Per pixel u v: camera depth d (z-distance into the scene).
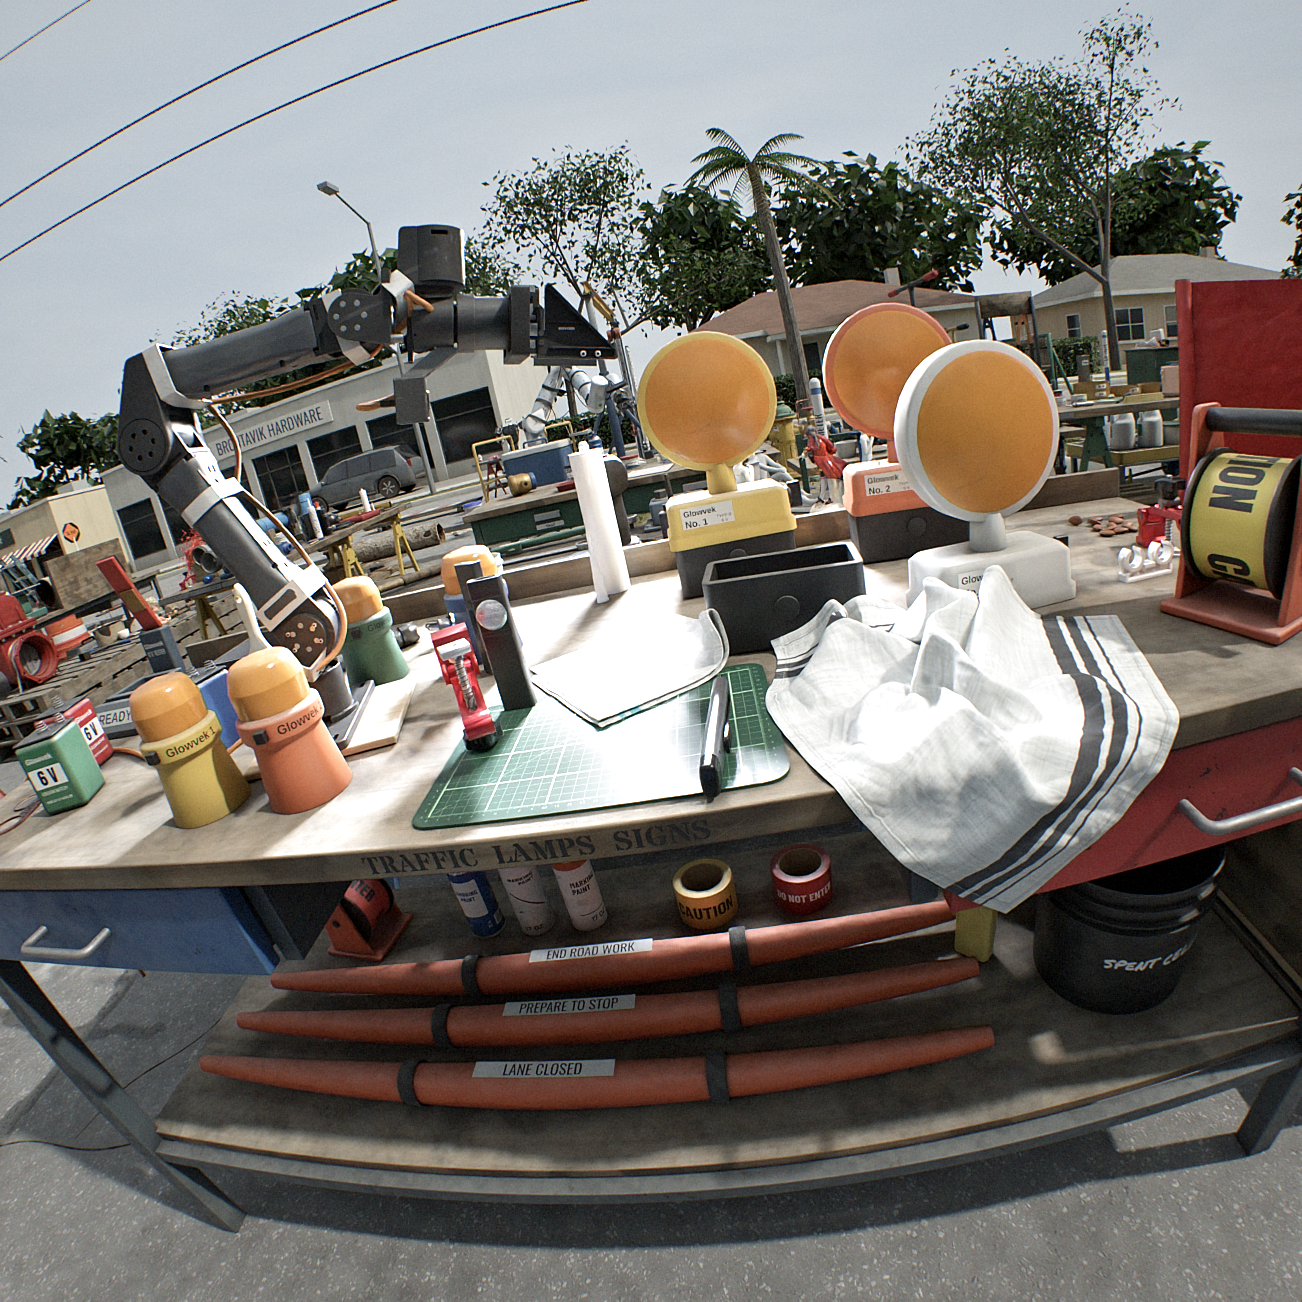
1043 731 0.436
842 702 0.556
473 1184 0.729
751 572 0.753
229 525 0.622
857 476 0.873
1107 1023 0.726
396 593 1.758
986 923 0.856
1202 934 0.794
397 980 1.021
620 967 0.978
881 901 1.064
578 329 0.634
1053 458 0.634
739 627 0.693
